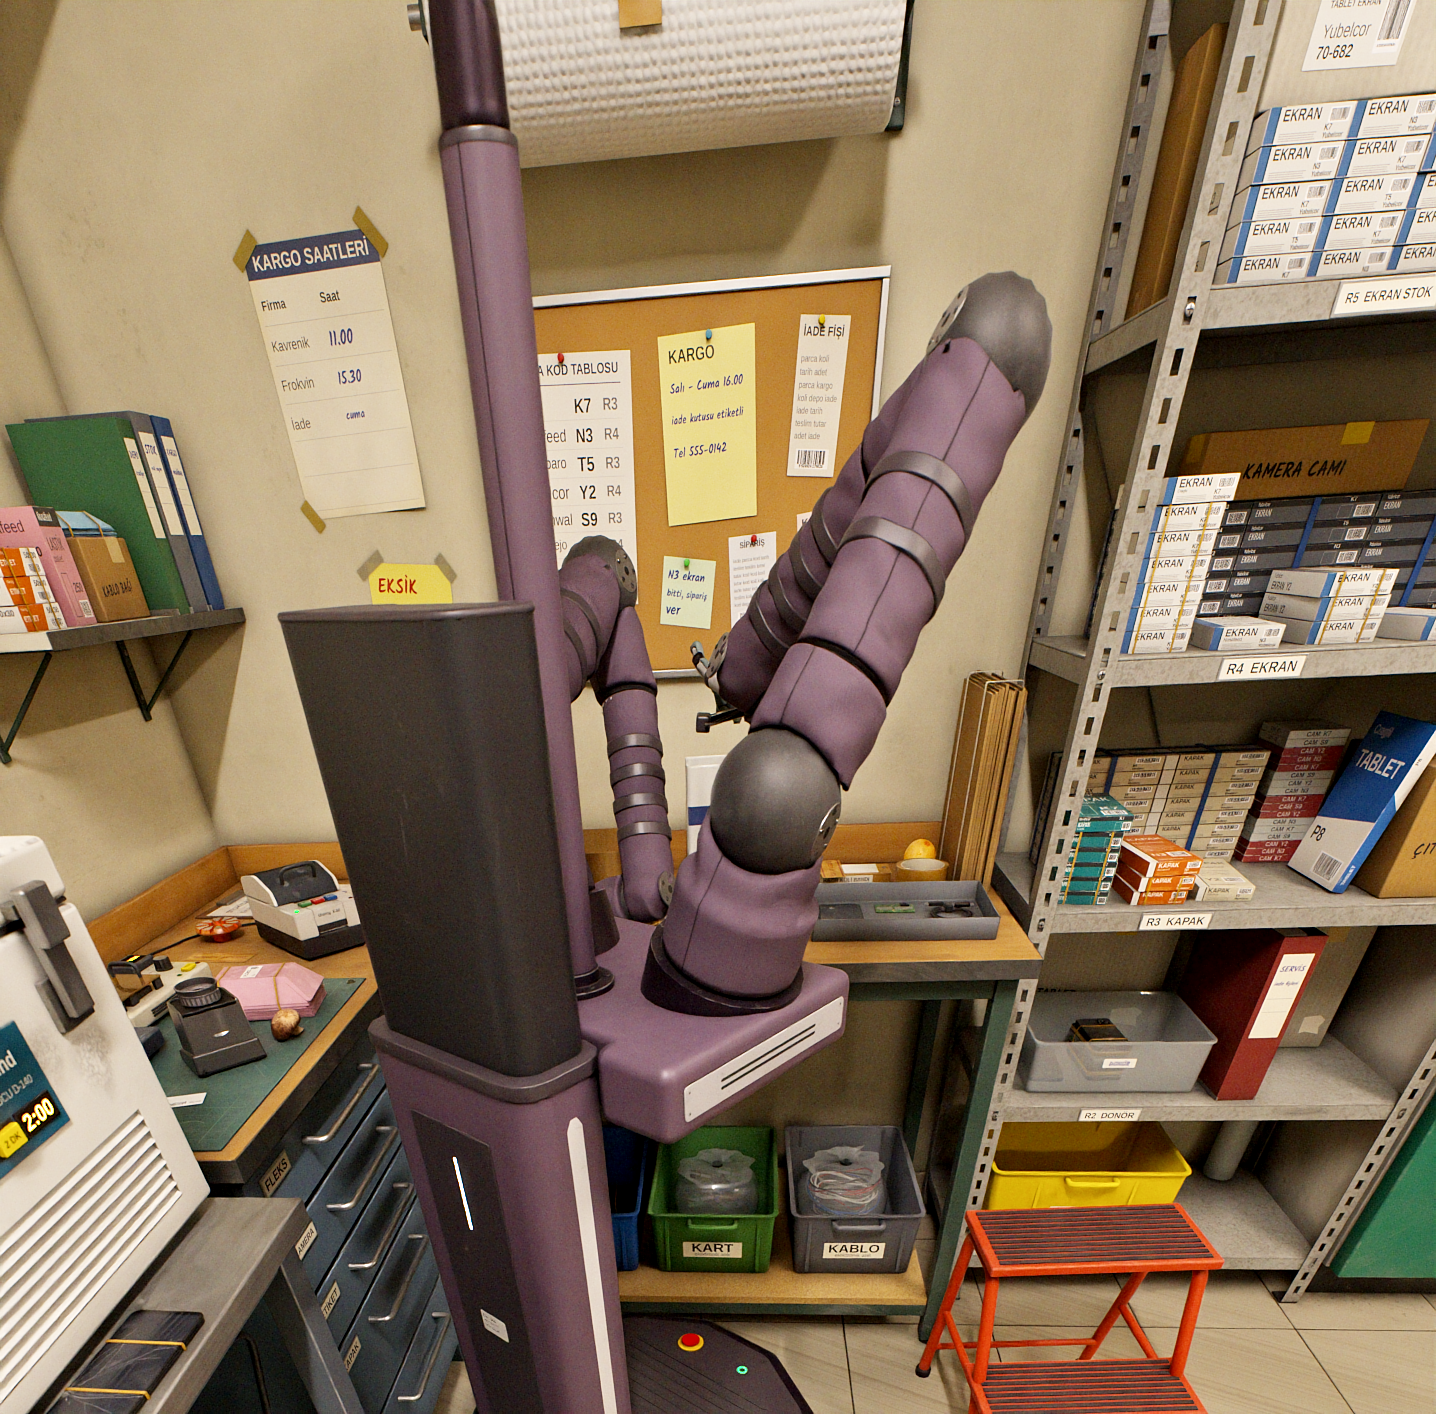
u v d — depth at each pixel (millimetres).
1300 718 1579
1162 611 1221
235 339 1354
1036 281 1258
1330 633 1227
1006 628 1523
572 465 1412
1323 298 998
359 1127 1365
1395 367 1289
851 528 692
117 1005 769
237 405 1403
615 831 1517
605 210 1242
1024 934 1417
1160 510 1155
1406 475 1276
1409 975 1689
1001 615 1512
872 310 1280
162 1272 835
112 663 1531
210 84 1193
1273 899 1458
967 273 1258
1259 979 1547
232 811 1810
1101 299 1257
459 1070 815
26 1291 674
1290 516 1304
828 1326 1997
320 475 1451
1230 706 1575
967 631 1530
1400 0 905
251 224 1274
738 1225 1849
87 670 1473
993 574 1476
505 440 637
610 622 1047
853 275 1255
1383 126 951
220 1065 1150
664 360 1327
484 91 538
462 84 535
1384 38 920
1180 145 1099
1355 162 968
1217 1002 1676
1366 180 975
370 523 1489
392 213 1258
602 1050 816
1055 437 1362
